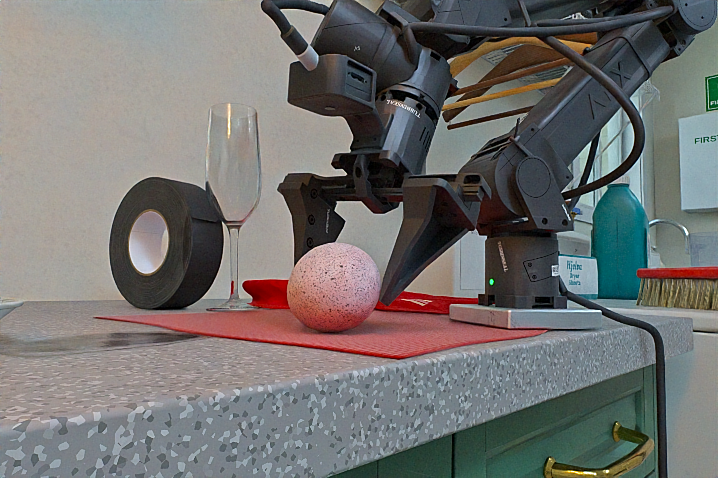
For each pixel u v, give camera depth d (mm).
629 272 1153
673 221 2187
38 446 129
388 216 1181
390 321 453
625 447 568
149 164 787
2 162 651
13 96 663
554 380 343
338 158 381
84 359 222
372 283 325
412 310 580
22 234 664
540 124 433
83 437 137
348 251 328
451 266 916
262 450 177
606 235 1184
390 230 1184
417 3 413
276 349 266
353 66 330
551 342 343
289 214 976
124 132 762
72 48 715
